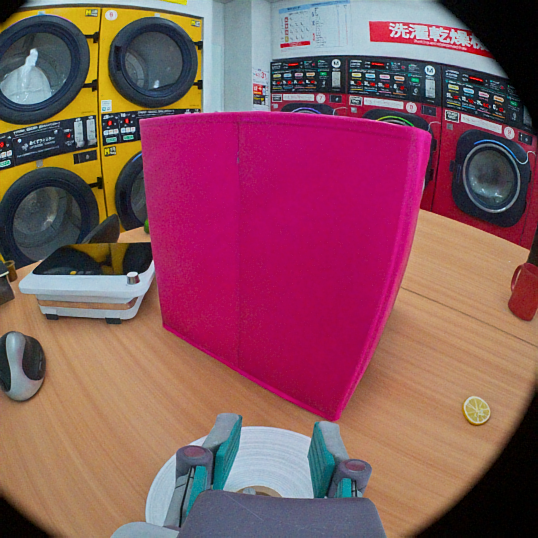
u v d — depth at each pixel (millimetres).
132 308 416
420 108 1805
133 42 1912
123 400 289
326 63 2223
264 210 232
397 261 182
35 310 427
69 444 223
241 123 211
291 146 194
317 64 2291
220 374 334
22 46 1270
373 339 214
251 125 207
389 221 172
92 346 365
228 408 288
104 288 385
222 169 239
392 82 1873
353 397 291
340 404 250
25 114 1144
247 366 320
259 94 2722
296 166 198
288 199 214
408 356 339
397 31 1620
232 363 338
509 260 608
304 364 262
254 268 261
